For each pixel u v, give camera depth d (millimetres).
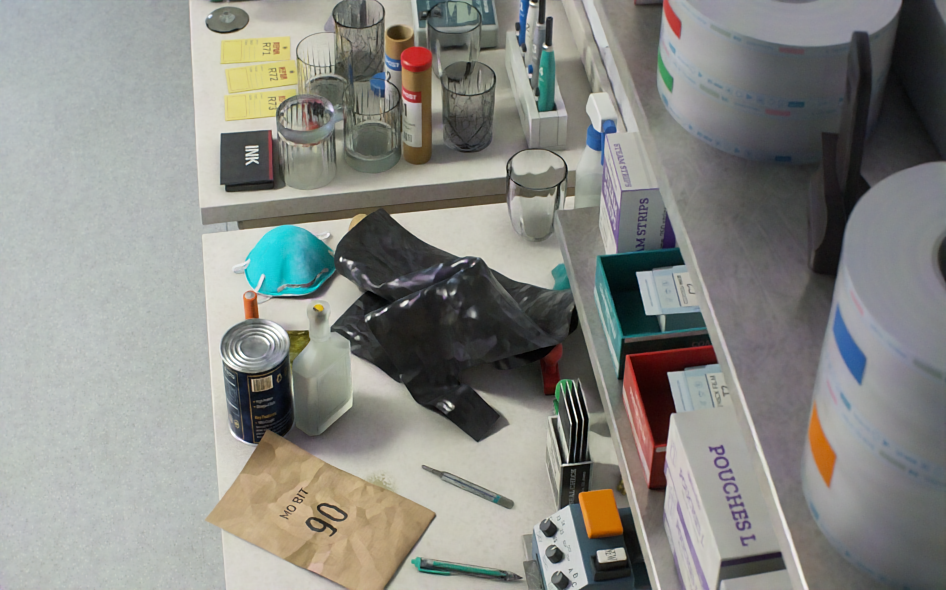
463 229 2428
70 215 3851
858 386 1009
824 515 1090
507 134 2574
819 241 1250
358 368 2242
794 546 1091
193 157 3991
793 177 1340
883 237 1022
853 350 1004
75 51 4282
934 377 953
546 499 2096
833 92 1310
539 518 2075
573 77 2673
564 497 2065
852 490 1051
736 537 1359
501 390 2218
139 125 4074
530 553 2032
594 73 2614
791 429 1159
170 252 3768
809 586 1069
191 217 3847
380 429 2171
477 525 2067
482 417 2167
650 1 1497
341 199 2487
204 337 3590
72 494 3294
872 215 1036
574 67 2690
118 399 3467
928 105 1385
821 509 1092
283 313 2310
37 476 3323
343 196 2485
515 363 2151
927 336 965
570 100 2632
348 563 2012
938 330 968
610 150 1719
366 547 2030
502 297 2176
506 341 2143
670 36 1358
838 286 1026
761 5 1313
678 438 1433
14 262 3744
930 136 1388
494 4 2737
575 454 2030
